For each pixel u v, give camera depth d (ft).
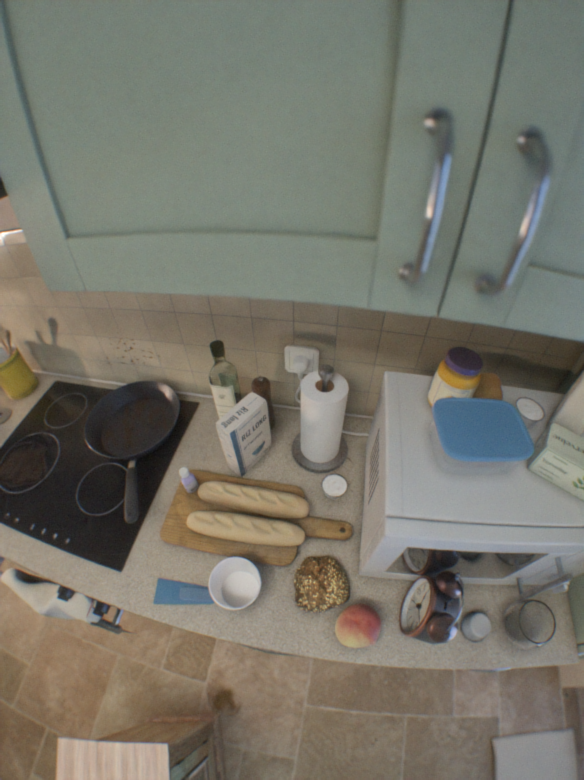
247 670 3.595
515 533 1.347
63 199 0.911
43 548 1.990
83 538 2.071
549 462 1.465
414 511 1.450
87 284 1.134
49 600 2.101
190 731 2.428
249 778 2.619
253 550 2.072
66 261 1.066
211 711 3.183
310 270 0.981
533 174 0.660
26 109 0.680
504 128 0.604
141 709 3.097
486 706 3.123
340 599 1.822
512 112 0.574
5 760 2.238
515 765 2.502
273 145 0.754
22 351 3.201
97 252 1.026
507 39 0.466
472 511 1.437
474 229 0.799
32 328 2.891
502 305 0.941
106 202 0.913
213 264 1.013
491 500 1.474
